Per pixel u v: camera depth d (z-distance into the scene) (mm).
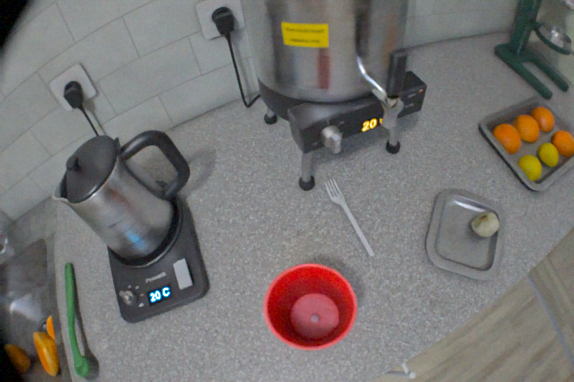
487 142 581
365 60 342
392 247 480
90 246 500
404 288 445
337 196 529
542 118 578
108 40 407
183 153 602
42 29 302
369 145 585
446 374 1093
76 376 361
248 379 384
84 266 477
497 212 481
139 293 433
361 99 395
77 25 345
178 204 509
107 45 413
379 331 414
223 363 397
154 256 467
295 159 576
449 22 729
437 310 423
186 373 386
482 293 428
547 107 607
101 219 353
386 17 301
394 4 293
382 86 343
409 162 562
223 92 638
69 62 387
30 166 478
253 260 480
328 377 383
